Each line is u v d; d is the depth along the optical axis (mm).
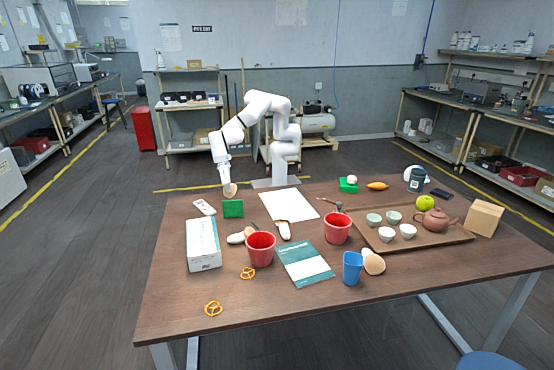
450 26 3993
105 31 7236
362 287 942
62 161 3764
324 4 3545
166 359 888
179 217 1309
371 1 3640
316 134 4049
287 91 3936
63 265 2059
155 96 3623
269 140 3907
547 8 2966
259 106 1340
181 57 3486
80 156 3917
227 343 1533
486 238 1165
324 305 880
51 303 1767
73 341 1548
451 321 1645
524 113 2741
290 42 3662
